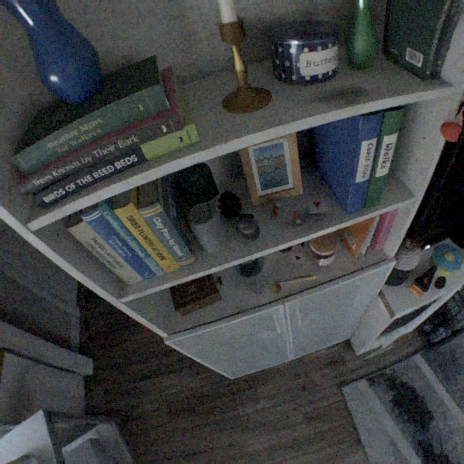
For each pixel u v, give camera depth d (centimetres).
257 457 136.9
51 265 203.8
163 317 84.2
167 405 164.2
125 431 157.3
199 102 44.8
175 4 38.5
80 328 210.1
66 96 32.1
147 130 33.1
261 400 156.3
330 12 44.7
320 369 159.7
